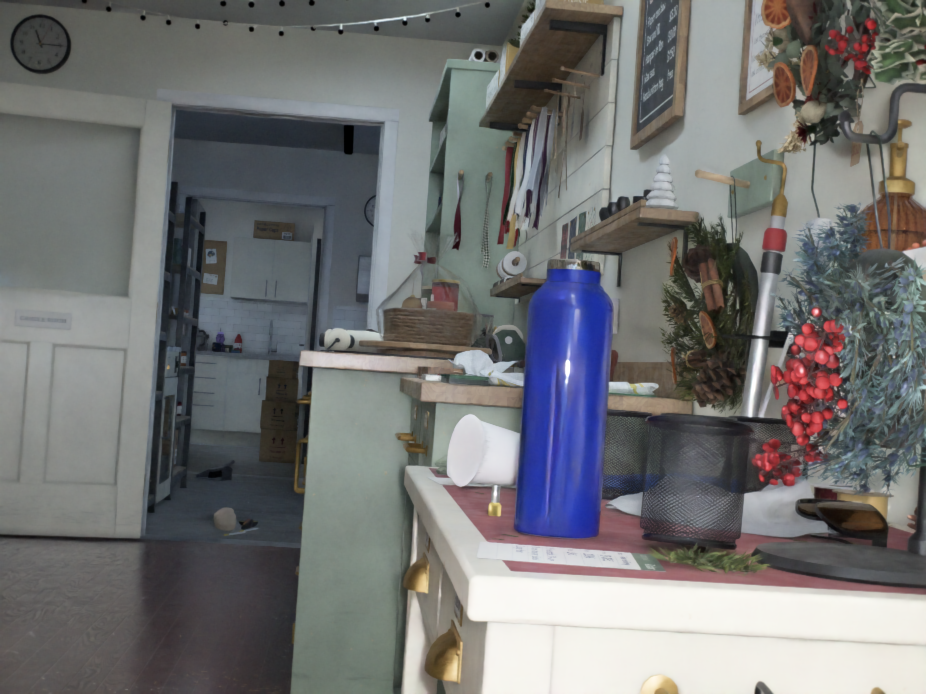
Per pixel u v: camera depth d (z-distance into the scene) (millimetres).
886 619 927
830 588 960
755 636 942
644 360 2979
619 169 3420
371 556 3440
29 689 3503
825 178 1904
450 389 2489
